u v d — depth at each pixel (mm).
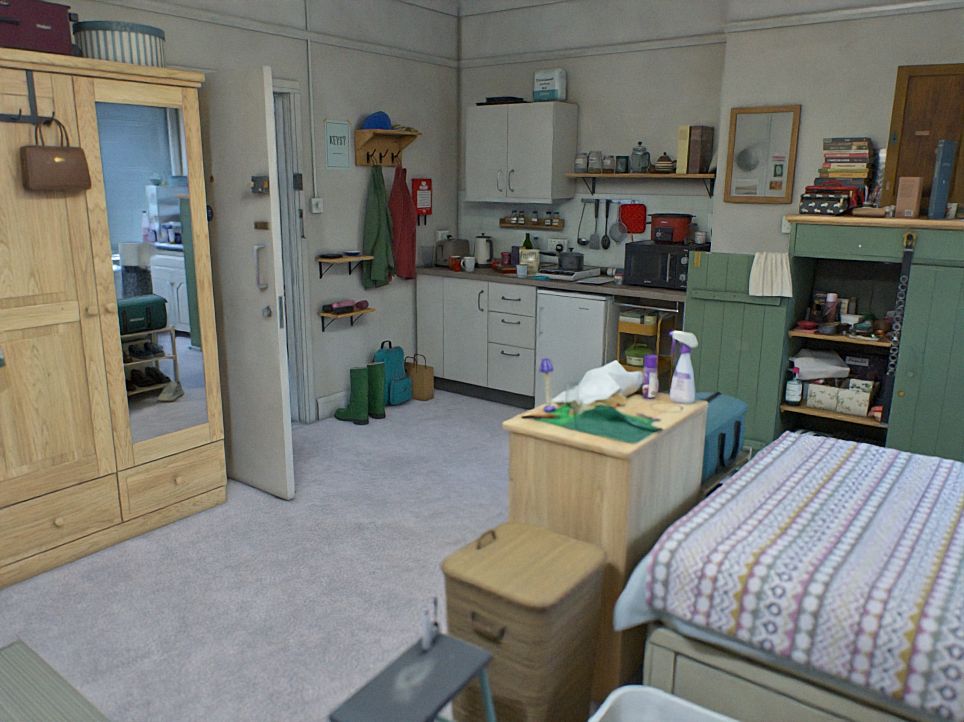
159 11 3655
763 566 1895
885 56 3656
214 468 3568
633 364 4573
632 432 2184
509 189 5018
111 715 2216
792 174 3982
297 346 4707
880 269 3803
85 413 3042
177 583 2929
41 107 2748
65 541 3050
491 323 5095
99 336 3036
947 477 2478
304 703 2270
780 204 4069
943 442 3353
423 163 5341
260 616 2714
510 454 2309
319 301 4752
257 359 3597
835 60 3787
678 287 4363
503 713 1950
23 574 2936
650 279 4462
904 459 2620
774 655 1840
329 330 4855
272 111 3265
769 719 1929
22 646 2529
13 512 2872
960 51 3478
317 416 4879
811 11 3810
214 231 3613
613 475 2101
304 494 3749
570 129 4948
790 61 3910
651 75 4653
